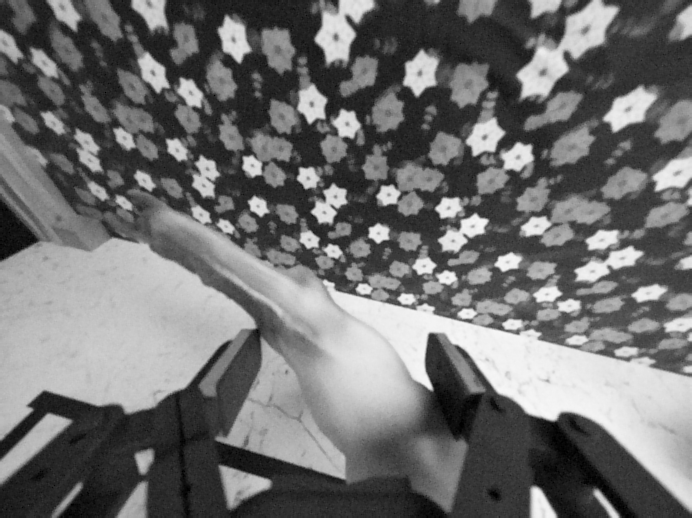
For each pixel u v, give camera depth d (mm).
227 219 315
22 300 298
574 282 273
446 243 273
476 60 172
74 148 291
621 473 56
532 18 154
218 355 100
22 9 208
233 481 206
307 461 221
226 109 227
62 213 353
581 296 283
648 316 283
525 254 262
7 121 285
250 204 292
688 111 168
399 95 193
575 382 308
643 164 191
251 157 253
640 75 161
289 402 253
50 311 292
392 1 161
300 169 251
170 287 336
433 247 280
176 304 319
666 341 301
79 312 295
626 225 223
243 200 291
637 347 317
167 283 340
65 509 64
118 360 262
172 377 257
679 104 166
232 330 302
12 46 229
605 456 60
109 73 227
